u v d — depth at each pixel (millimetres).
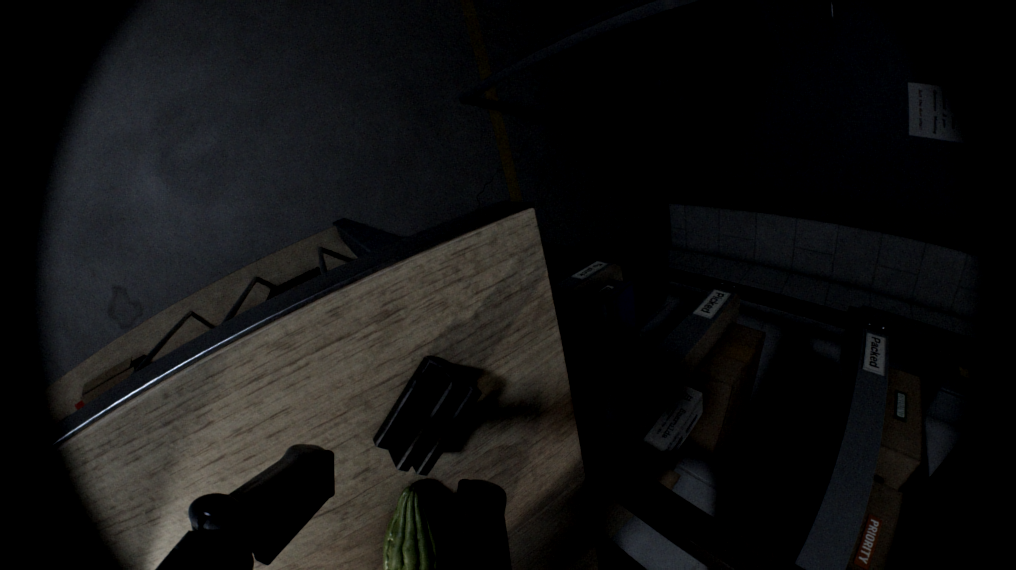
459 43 922
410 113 906
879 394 256
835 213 935
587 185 1407
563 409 209
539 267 167
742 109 1172
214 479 91
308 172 782
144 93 430
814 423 585
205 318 576
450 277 140
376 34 768
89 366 374
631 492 298
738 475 569
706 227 1531
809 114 924
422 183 990
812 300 991
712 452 523
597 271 819
